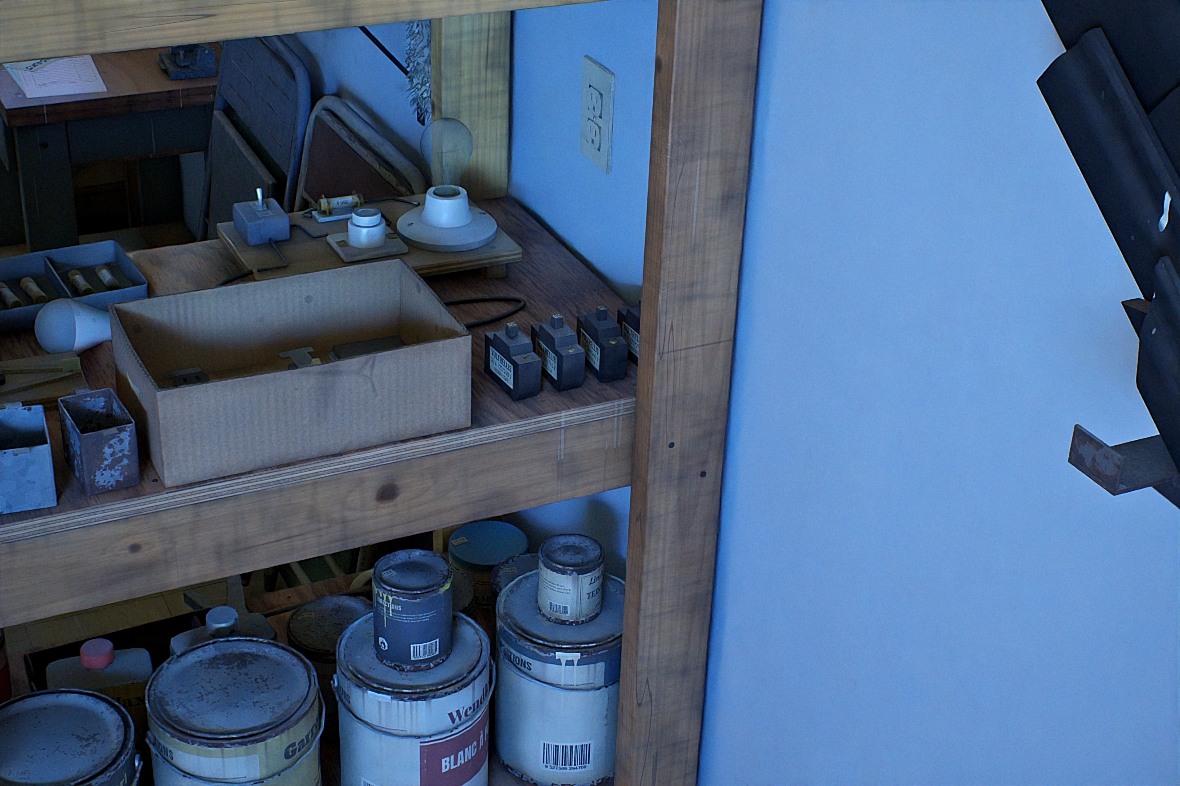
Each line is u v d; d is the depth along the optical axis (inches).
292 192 113.20
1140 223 43.42
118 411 65.24
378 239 79.28
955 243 58.04
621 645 78.86
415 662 75.91
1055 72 45.16
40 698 73.65
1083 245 52.45
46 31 55.19
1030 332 55.39
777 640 73.96
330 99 106.69
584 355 71.38
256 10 57.83
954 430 59.97
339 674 76.68
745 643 76.62
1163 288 41.40
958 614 61.72
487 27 84.76
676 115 64.97
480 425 69.40
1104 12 45.10
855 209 62.95
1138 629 53.33
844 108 62.42
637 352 73.90
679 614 76.43
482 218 81.89
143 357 69.98
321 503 67.56
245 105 121.14
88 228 173.82
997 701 60.56
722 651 78.76
